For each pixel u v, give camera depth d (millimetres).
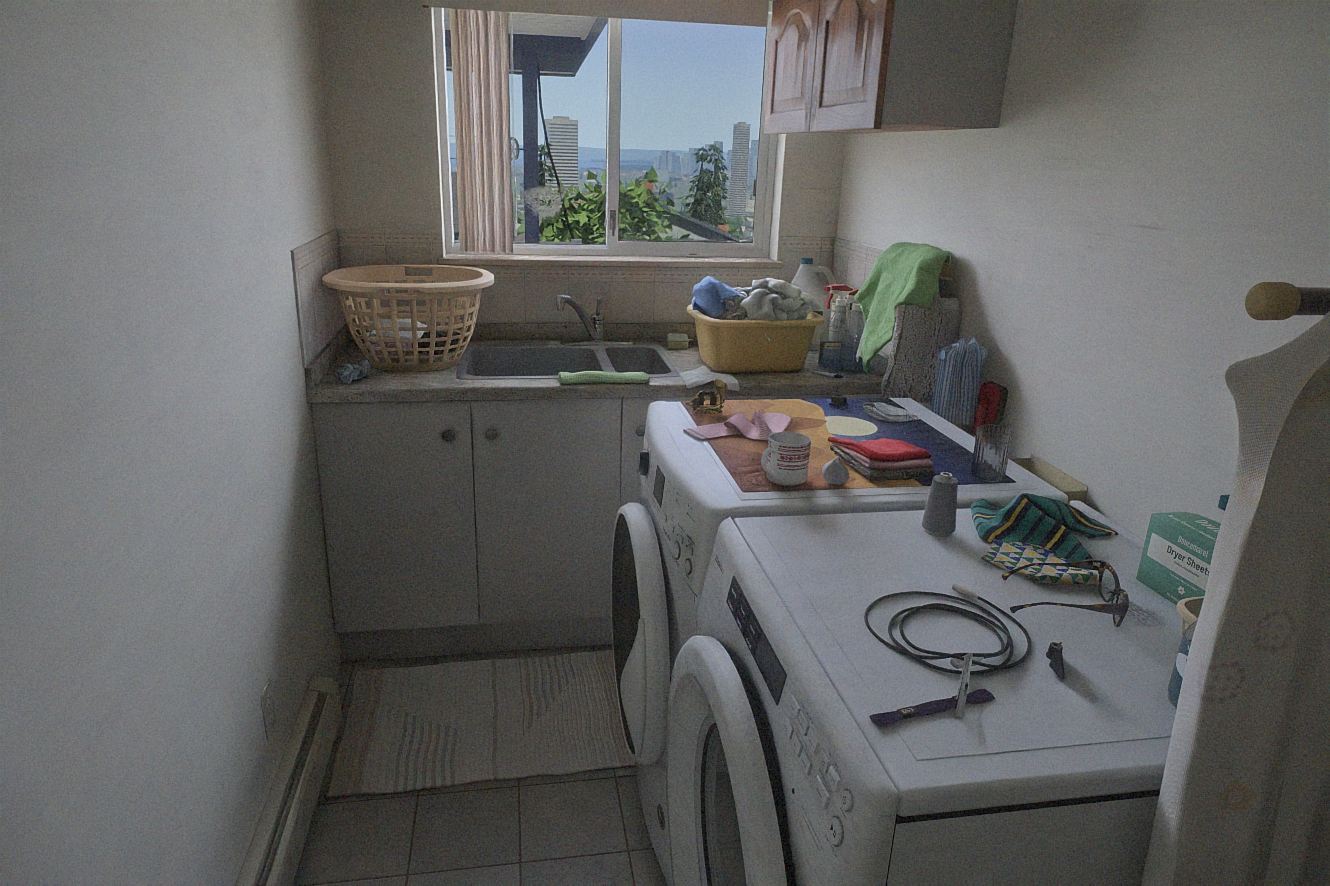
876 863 871
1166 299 1542
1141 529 1617
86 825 1097
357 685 2566
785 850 1037
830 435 1911
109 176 1206
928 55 1967
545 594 2675
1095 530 1462
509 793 2172
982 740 929
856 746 915
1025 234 1956
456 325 2506
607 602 2721
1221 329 1424
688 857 1494
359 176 2751
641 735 1718
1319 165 1246
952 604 1213
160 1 1402
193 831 1453
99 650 1142
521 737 2371
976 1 1946
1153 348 1576
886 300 2384
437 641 2731
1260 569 764
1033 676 1048
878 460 1687
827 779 945
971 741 927
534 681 2622
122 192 1245
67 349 1079
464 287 2424
